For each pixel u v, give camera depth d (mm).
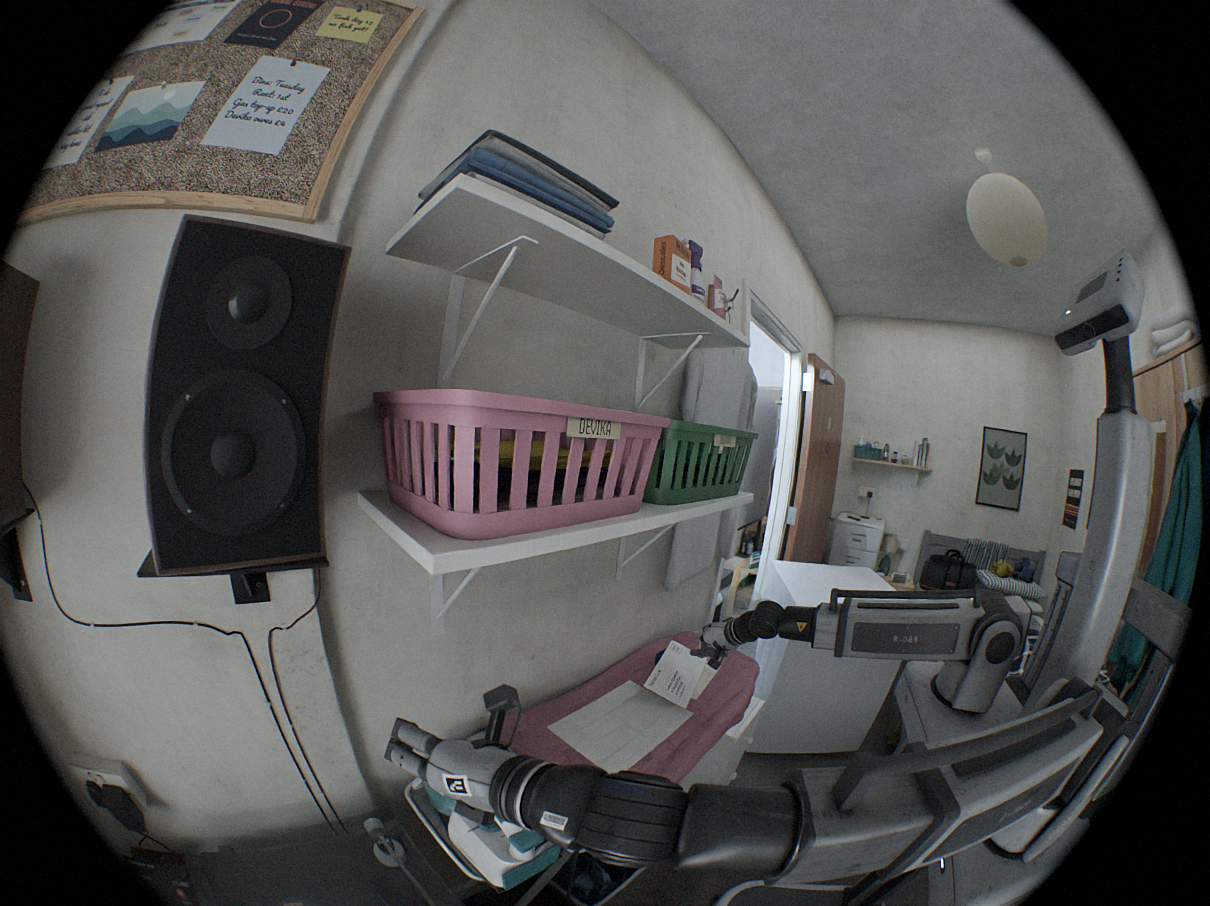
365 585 469
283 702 339
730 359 1055
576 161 632
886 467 2619
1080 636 147
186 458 156
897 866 85
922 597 453
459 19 353
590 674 878
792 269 1765
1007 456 1822
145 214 147
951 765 120
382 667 489
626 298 589
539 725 651
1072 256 591
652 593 1032
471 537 329
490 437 315
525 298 609
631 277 495
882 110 664
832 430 2228
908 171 906
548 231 376
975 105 366
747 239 1271
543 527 388
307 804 332
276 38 146
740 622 684
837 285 2271
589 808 171
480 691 634
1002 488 1852
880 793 130
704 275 1036
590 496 434
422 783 434
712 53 691
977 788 86
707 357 960
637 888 706
